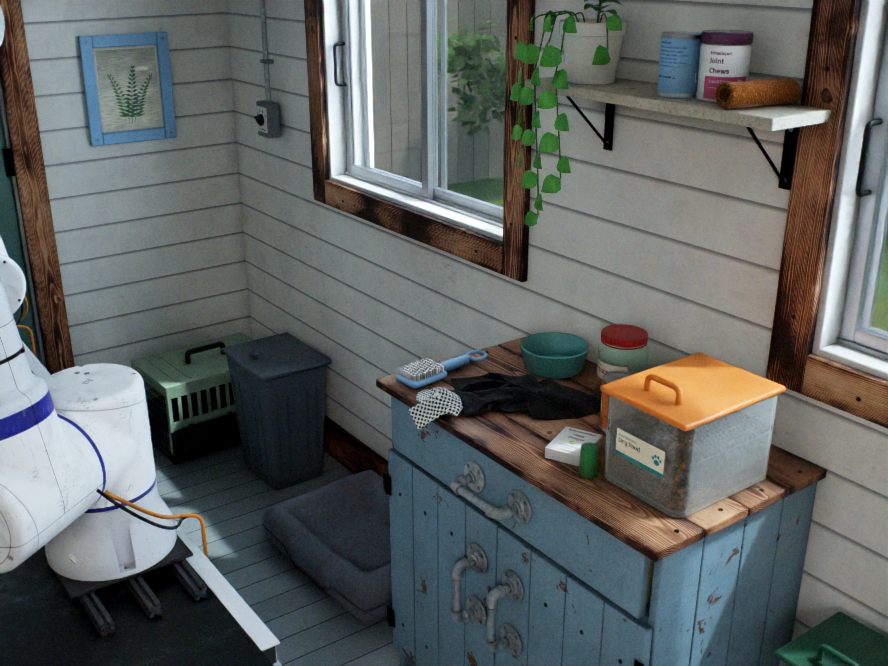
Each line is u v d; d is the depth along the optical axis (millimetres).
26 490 1246
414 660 2358
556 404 2015
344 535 2927
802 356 1762
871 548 1751
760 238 1804
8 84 3082
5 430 1230
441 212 2654
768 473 1777
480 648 2089
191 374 3437
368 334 3106
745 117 1568
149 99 3369
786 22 1661
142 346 3639
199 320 3743
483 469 1926
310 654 2520
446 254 2652
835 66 1585
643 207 2026
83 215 3366
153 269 3573
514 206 2340
